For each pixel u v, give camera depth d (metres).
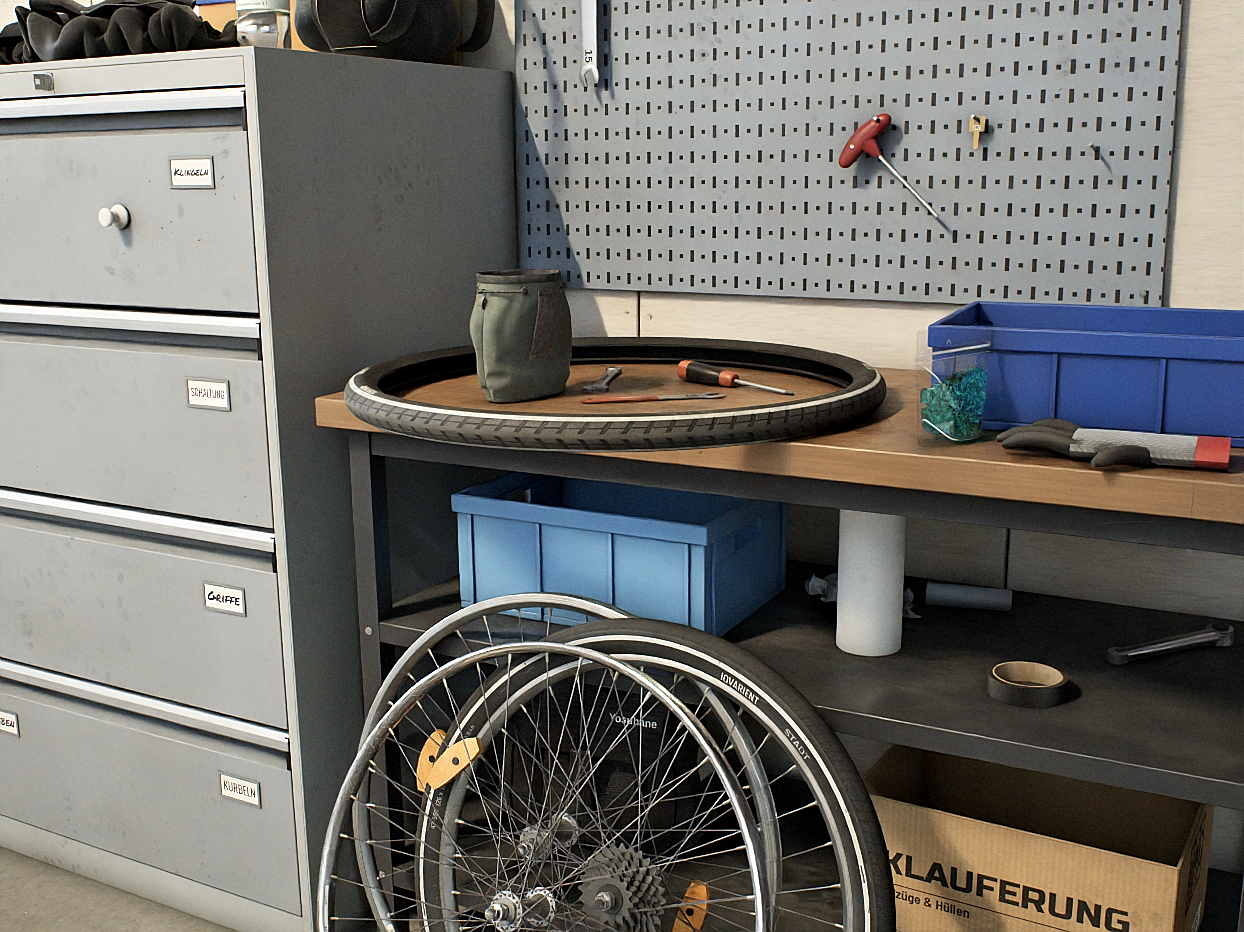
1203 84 1.746
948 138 1.902
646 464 1.608
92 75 1.849
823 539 2.134
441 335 2.121
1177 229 1.796
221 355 1.847
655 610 1.763
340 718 1.985
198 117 1.810
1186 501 1.289
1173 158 1.781
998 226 1.893
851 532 1.689
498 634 1.808
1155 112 1.766
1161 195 1.783
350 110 1.879
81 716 2.137
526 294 1.698
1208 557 1.859
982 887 1.622
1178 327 1.684
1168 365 1.433
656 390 1.823
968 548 2.023
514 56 2.232
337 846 1.738
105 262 1.908
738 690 1.529
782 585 1.959
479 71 2.144
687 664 1.566
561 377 1.791
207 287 1.822
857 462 1.443
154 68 1.791
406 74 1.981
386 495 1.849
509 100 2.228
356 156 1.899
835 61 1.958
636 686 1.675
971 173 1.897
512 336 1.709
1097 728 1.485
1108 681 1.620
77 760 2.165
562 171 2.211
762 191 2.052
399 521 2.069
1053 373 1.480
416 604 1.935
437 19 2.102
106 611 2.056
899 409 1.665
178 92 1.783
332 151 1.854
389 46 2.040
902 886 1.680
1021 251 1.885
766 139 2.032
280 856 1.975
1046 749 1.438
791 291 2.061
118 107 1.836
